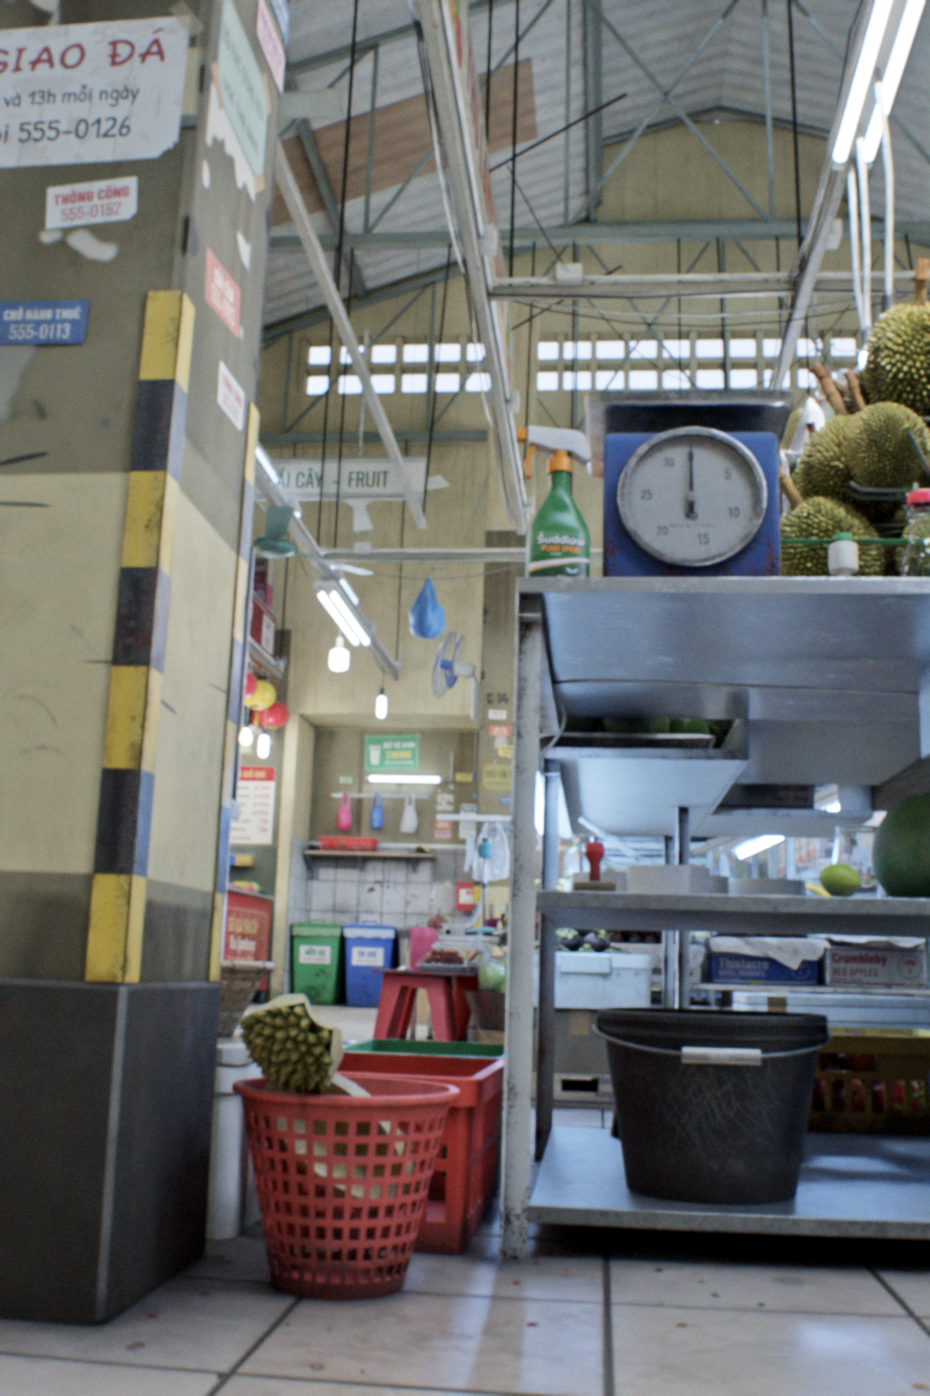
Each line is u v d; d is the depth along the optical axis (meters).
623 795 2.789
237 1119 1.520
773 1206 1.481
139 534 1.261
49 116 1.379
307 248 4.057
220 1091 1.514
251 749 10.340
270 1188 1.259
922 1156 1.927
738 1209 1.457
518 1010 1.498
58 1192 1.134
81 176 1.361
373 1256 1.241
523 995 1.501
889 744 2.529
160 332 1.306
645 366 10.756
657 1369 1.045
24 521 1.282
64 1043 1.161
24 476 1.292
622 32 9.798
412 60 8.521
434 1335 1.126
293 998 1.223
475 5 8.018
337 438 10.678
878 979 4.200
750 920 1.723
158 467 1.274
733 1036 1.489
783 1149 1.508
